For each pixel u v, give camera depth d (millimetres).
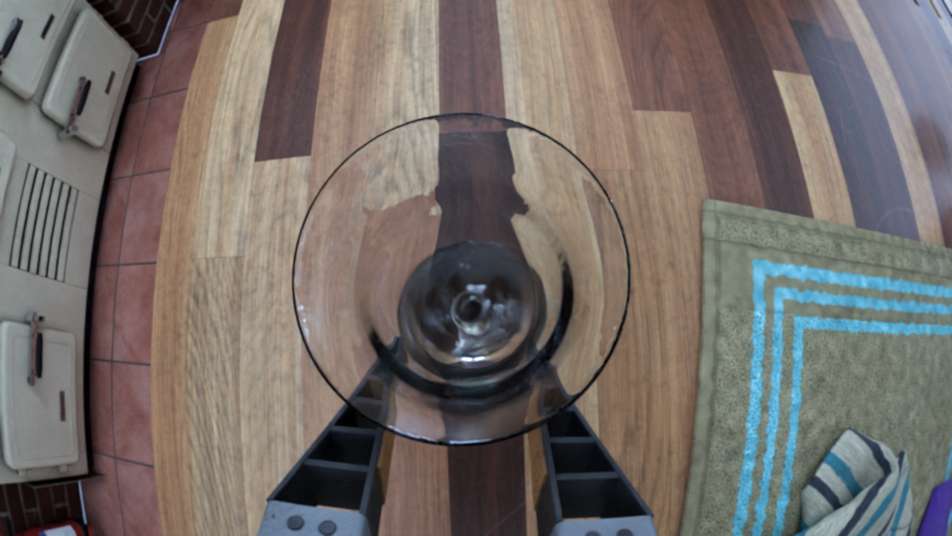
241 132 297
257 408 254
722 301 251
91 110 1113
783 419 233
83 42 1017
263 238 278
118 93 1239
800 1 309
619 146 281
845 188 268
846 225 257
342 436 139
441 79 297
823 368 237
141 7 1290
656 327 254
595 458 140
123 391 1158
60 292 1049
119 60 1217
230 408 254
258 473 244
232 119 300
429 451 245
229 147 294
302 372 258
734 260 257
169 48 1448
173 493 242
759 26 302
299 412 252
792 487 222
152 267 1244
